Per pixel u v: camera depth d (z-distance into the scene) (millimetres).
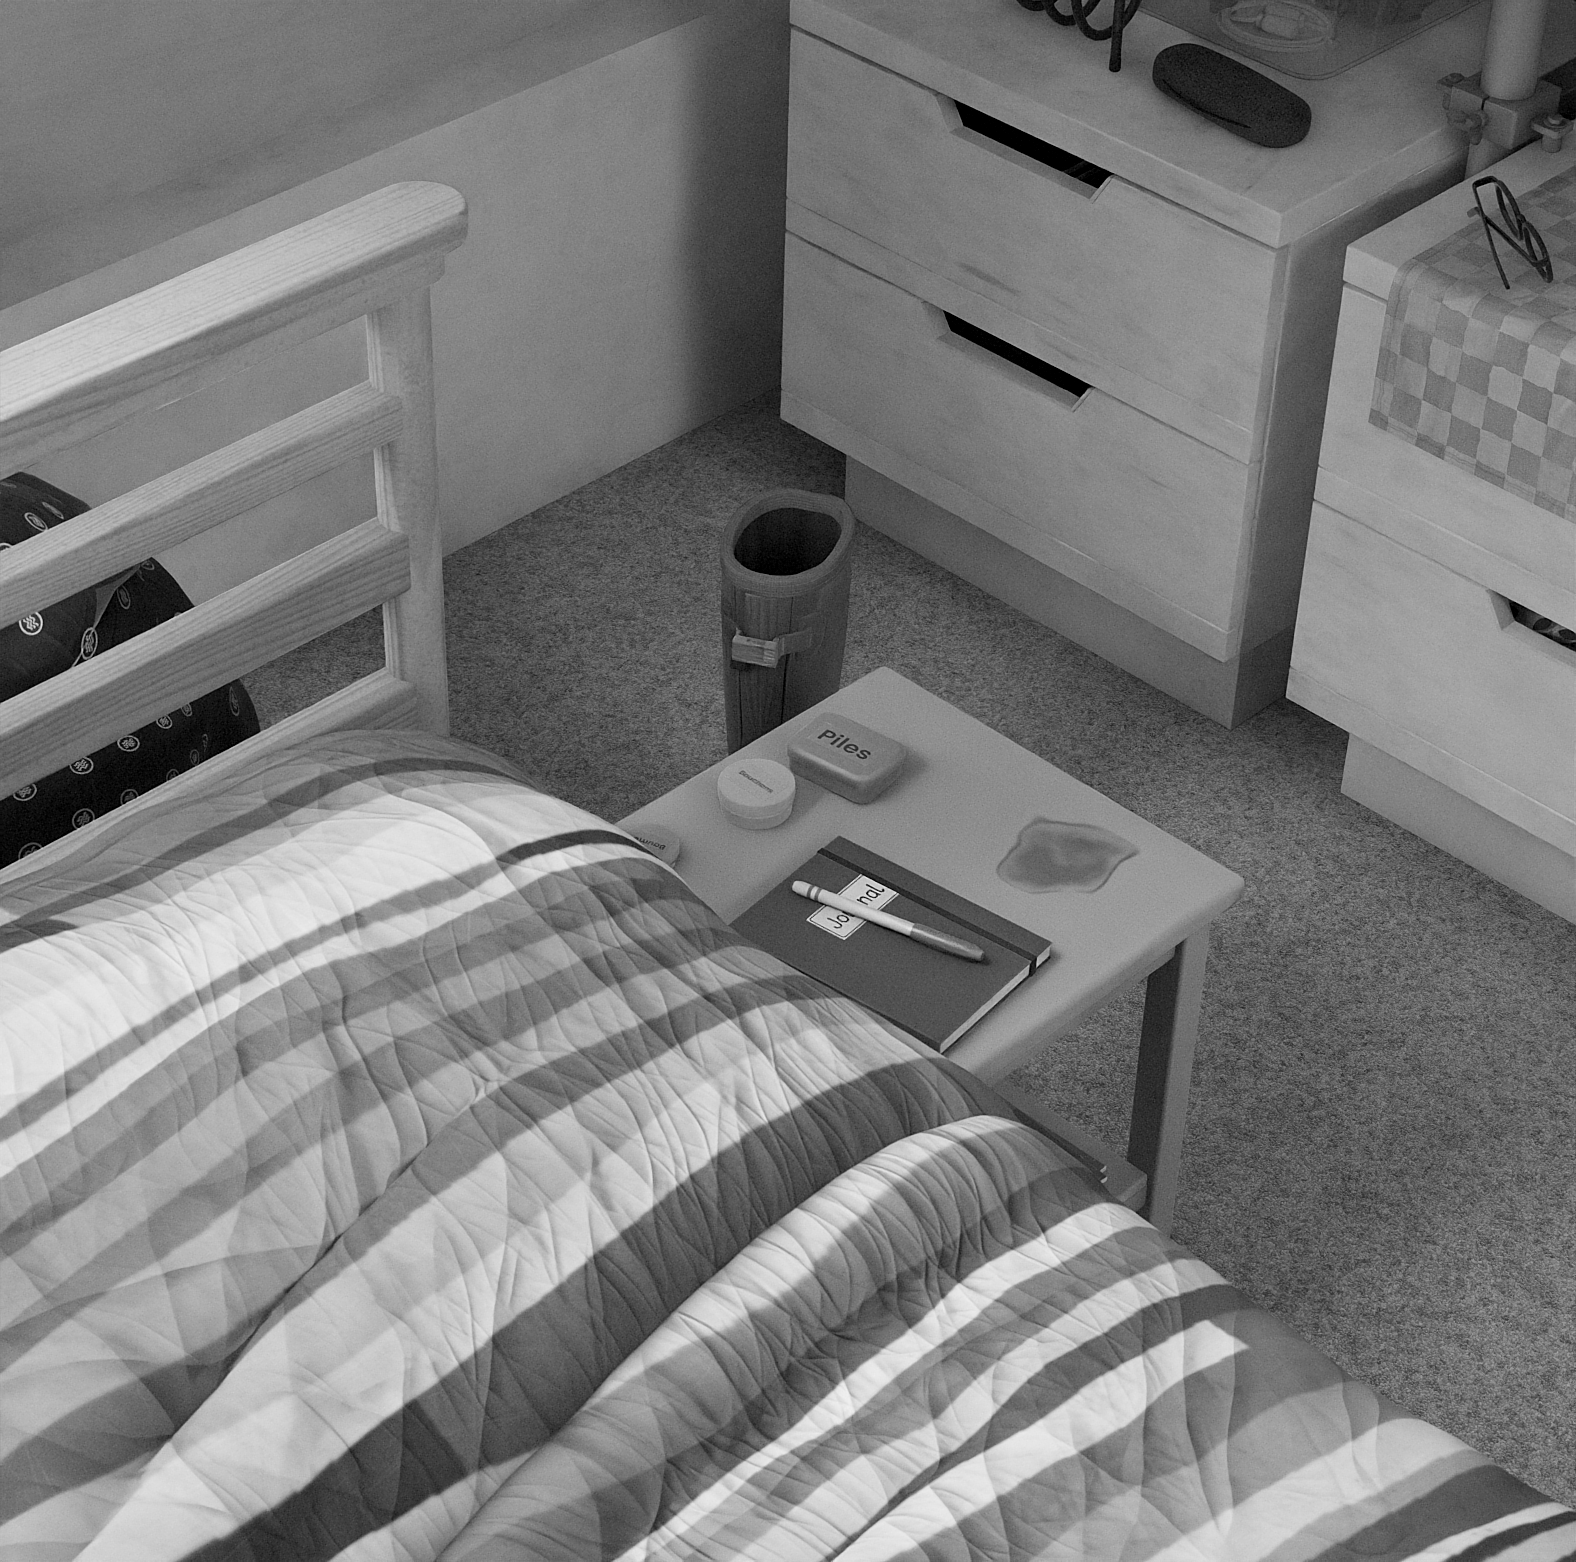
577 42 3228
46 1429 1681
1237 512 2955
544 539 3393
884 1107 1950
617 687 3206
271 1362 1735
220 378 1986
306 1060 1840
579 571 3351
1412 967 2924
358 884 1942
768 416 3578
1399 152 2863
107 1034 1831
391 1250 1780
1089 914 2388
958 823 2462
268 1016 1861
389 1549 1725
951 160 3019
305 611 2135
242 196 2985
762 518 2760
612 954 1961
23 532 2243
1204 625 3045
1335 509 2871
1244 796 3101
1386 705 2927
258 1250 1768
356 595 2162
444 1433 1752
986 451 3151
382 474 2150
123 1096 1815
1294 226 2796
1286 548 3032
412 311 2076
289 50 2883
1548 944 2952
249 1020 1858
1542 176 2834
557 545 3385
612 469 3490
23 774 2023
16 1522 1658
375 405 2099
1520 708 2820
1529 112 2852
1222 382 2901
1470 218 2776
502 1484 1768
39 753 2025
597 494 3457
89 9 2540
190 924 1900
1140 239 2897
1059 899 2399
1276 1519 1780
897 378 3196
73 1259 1749
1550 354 2633
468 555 3368
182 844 1985
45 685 2037
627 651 3251
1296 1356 1883
